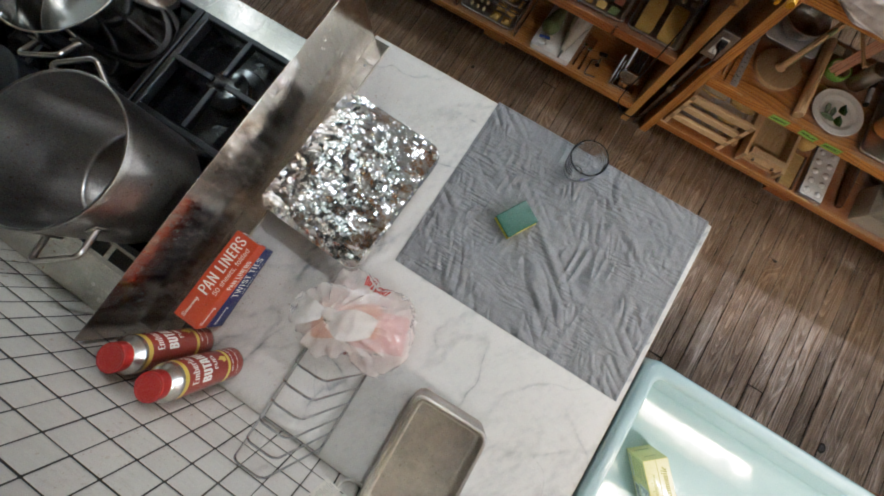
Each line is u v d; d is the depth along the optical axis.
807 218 1.693
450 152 0.790
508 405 0.698
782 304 1.624
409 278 0.743
